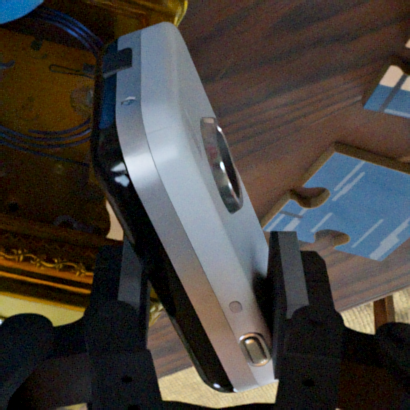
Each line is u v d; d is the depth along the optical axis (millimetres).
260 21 410
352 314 2397
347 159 473
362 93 445
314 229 522
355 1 400
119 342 232
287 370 218
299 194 508
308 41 419
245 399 2798
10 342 231
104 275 265
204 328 261
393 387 237
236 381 273
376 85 433
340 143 473
